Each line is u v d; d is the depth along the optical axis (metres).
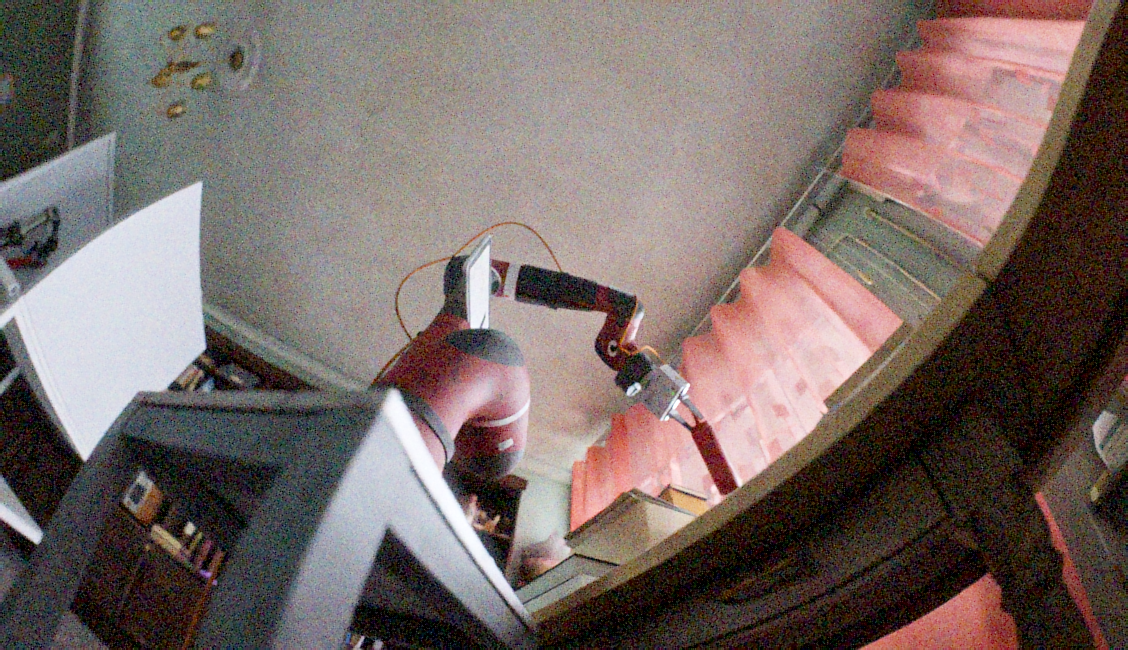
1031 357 0.181
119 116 1.240
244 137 1.650
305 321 2.449
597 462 2.672
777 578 0.303
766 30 1.342
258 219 1.982
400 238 2.080
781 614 0.283
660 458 1.969
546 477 3.171
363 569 0.131
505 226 2.031
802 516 0.296
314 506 0.119
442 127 1.718
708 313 2.289
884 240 1.322
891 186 1.222
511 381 0.536
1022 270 0.144
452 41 1.459
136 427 0.165
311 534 0.108
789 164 1.731
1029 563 0.100
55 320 0.450
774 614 0.282
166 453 0.157
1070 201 0.101
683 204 1.914
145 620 0.619
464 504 2.391
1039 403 0.214
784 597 0.284
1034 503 0.122
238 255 2.132
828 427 0.248
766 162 1.741
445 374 0.442
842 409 0.242
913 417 0.222
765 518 0.295
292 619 0.086
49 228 0.562
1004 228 0.146
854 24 1.213
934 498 0.203
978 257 0.166
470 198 1.942
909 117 1.113
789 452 0.272
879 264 1.316
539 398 2.755
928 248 1.059
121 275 0.817
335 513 0.122
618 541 0.757
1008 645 0.269
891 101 1.193
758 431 1.485
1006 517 0.136
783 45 1.373
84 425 0.688
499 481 2.582
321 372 2.674
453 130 1.728
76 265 0.518
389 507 0.159
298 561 0.099
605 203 1.937
